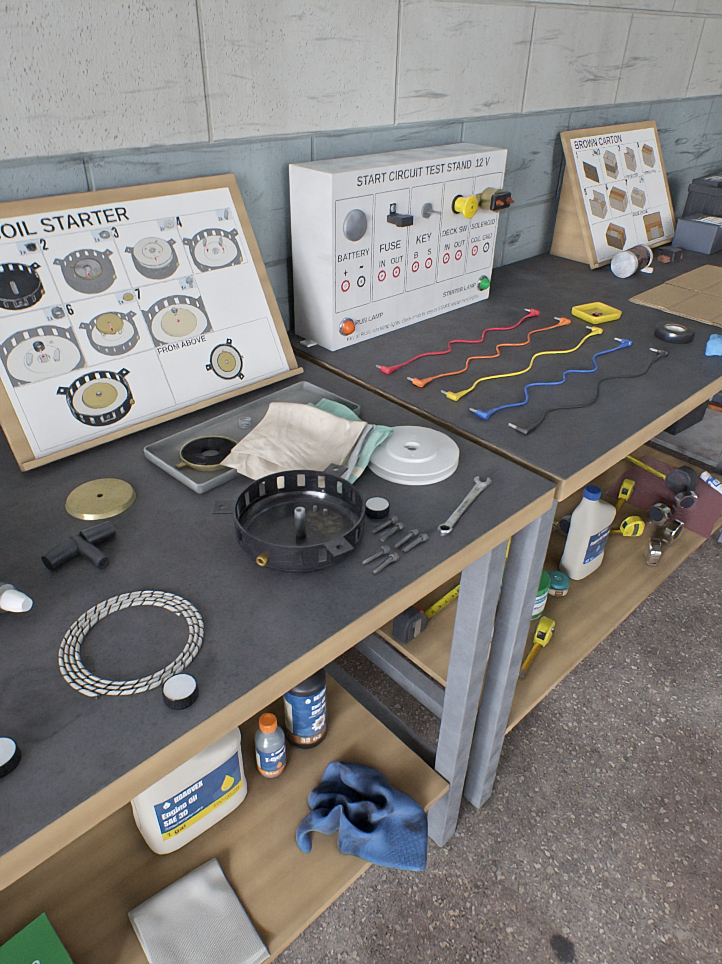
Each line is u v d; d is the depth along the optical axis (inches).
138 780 21.63
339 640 26.53
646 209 72.29
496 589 39.05
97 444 36.14
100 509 31.83
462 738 45.92
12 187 34.68
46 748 21.61
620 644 71.78
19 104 33.37
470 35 51.57
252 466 34.48
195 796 42.61
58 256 35.53
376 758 50.01
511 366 47.00
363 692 55.80
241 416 39.82
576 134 64.66
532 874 52.01
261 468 34.39
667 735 62.59
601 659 70.01
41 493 33.19
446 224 51.13
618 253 63.79
